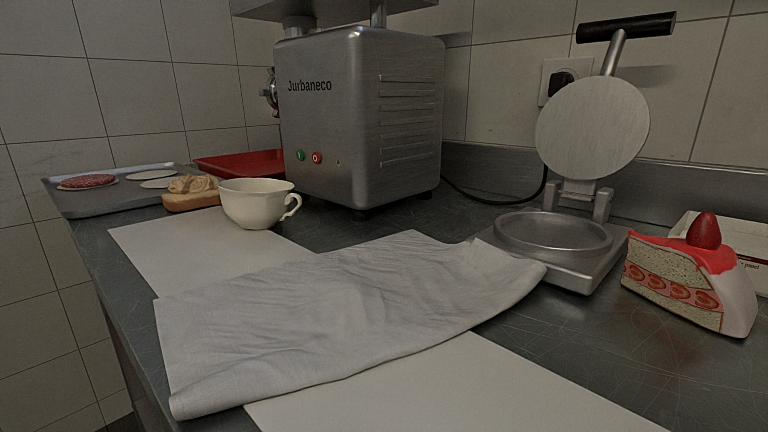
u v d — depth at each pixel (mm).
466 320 316
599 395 252
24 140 867
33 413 1001
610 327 324
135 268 445
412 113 605
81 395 1075
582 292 363
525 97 696
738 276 311
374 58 518
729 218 468
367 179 565
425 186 681
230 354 288
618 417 232
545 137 506
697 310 322
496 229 455
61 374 1027
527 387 256
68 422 1067
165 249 493
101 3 909
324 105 569
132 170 986
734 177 494
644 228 557
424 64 598
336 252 479
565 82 608
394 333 292
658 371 273
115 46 948
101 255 482
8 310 915
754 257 367
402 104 582
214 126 1172
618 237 447
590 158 468
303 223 594
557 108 492
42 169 901
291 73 611
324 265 437
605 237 430
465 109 793
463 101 792
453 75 794
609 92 448
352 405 243
